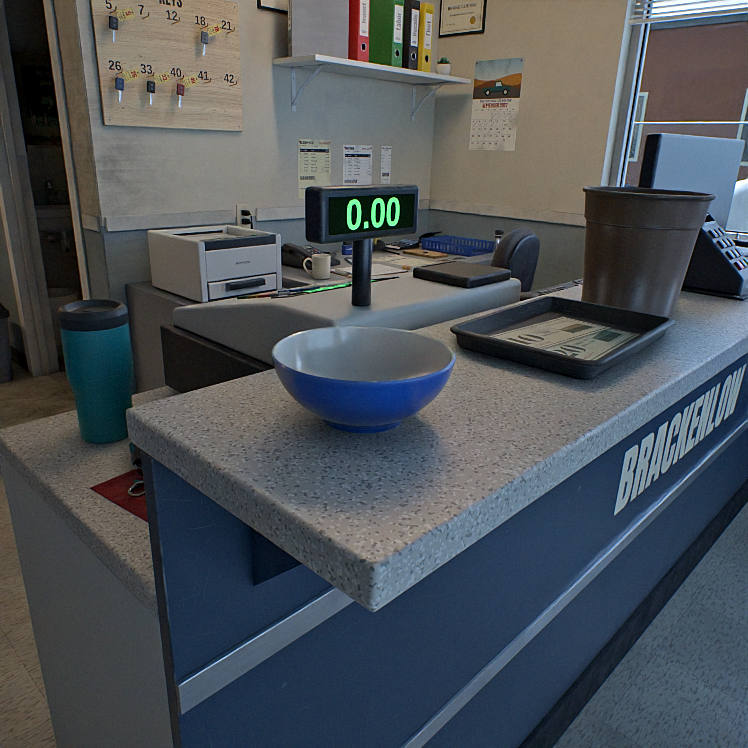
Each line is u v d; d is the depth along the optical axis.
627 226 0.771
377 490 0.389
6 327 3.336
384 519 0.359
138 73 2.352
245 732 0.648
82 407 0.792
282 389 0.545
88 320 0.744
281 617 0.640
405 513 0.366
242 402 0.515
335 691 0.748
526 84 3.211
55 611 0.815
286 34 2.815
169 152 2.570
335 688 0.746
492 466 0.423
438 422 0.489
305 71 2.938
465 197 3.627
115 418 0.803
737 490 2.302
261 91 2.800
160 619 0.548
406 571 0.339
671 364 0.642
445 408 0.516
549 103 3.149
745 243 1.392
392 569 0.328
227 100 2.674
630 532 1.437
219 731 0.619
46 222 4.009
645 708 1.526
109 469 0.746
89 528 0.634
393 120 3.427
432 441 0.457
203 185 2.717
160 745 0.631
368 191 0.703
